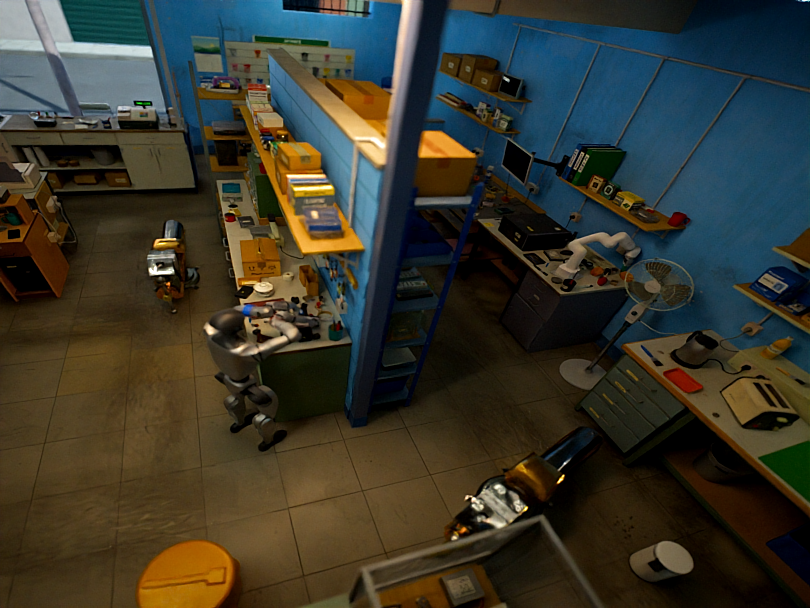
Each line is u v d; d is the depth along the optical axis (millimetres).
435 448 2821
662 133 2921
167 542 2199
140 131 4631
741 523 2441
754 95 2394
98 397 2856
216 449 2649
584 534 2459
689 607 2207
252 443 2710
